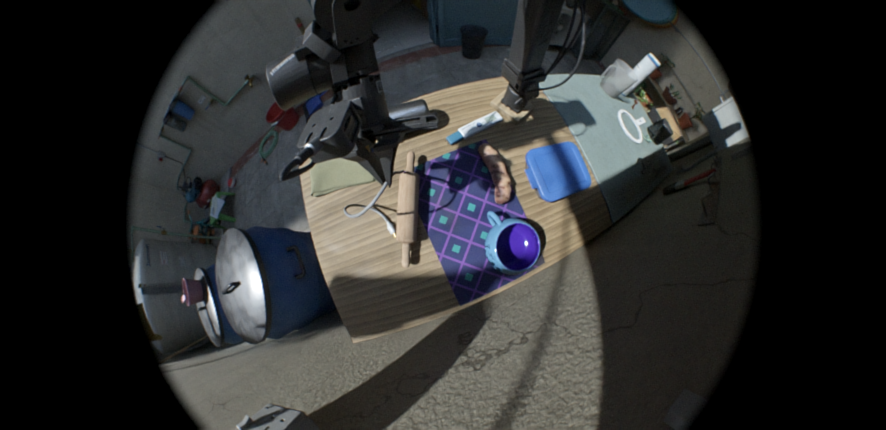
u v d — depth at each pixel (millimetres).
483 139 413
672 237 159
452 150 410
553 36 1247
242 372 217
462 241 386
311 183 392
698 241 95
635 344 86
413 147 412
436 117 192
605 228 387
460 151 406
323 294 688
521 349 182
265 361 319
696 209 137
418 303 376
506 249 377
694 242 102
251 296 366
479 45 1176
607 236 367
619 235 324
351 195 402
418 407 139
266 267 430
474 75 1330
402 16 1493
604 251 306
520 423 83
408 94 1310
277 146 1294
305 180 409
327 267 385
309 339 521
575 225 389
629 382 58
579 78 443
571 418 65
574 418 63
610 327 128
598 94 437
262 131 1282
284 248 533
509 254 376
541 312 241
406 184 356
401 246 389
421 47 1386
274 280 443
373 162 236
